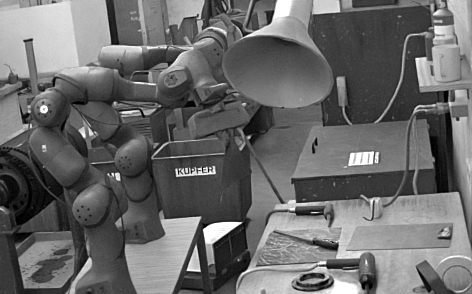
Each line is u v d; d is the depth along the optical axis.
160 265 3.050
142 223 3.299
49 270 4.107
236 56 2.093
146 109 6.946
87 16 8.343
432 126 4.275
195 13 9.894
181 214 5.677
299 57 2.153
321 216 3.131
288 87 2.161
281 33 1.967
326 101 4.336
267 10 9.619
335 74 4.294
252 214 6.046
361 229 2.932
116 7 12.379
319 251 2.779
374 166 3.464
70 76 2.661
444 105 3.041
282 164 7.274
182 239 3.300
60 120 2.669
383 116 4.261
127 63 3.161
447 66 2.390
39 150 2.671
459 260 2.240
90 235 2.697
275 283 2.571
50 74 8.110
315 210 3.141
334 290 2.464
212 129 2.654
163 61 3.259
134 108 6.655
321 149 3.840
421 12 4.143
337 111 4.339
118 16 12.408
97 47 8.579
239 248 4.996
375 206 3.020
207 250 4.758
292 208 3.184
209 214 5.645
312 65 2.118
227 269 4.878
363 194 3.418
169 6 9.923
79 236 3.790
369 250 2.738
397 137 3.888
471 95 2.714
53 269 4.119
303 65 2.144
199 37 7.375
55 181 3.913
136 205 3.304
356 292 2.429
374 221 3.004
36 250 4.431
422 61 2.814
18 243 5.992
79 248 3.800
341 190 3.429
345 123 4.347
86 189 2.667
